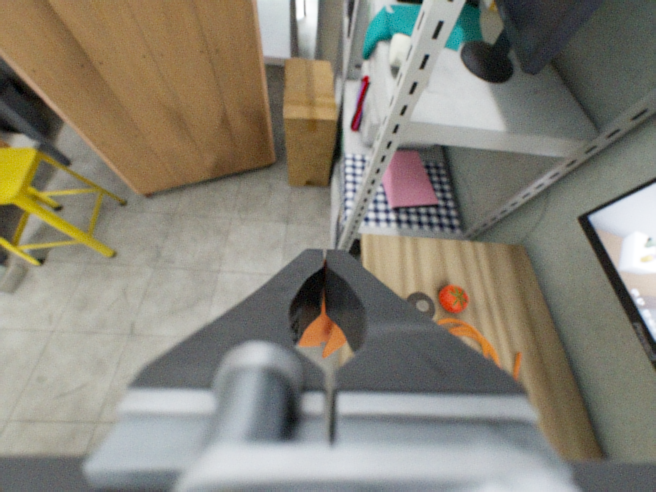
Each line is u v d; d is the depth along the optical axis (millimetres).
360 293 85
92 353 1057
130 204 1398
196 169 1372
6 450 897
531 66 391
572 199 536
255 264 1306
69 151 1525
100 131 1018
